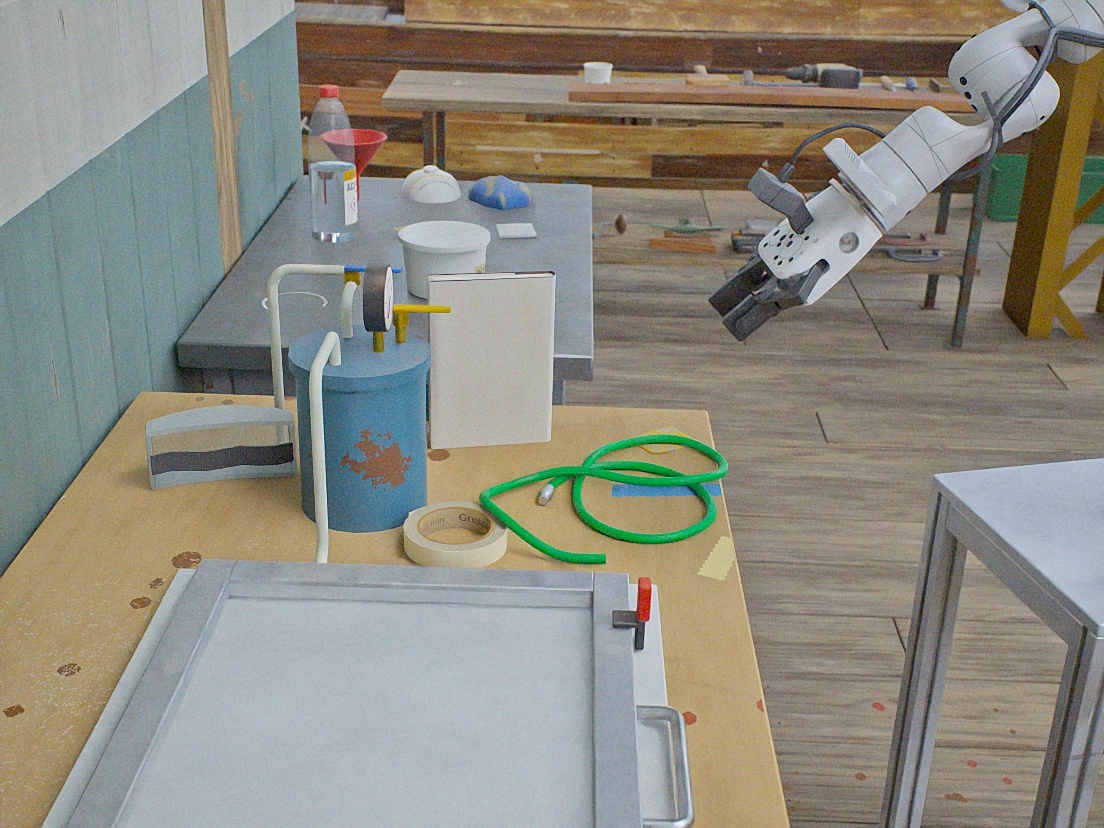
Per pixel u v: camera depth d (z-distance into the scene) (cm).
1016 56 128.9
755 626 293.6
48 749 113.8
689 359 432.2
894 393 411.9
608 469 163.2
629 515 153.3
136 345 182.1
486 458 165.4
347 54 601.7
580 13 654.3
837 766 252.1
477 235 217.8
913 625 176.0
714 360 432.0
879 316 473.4
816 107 419.0
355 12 672.6
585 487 159.2
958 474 168.0
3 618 131.2
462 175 627.5
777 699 270.2
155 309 189.9
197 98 207.6
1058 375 428.6
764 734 118.2
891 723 264.3
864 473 362.3
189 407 176.4
